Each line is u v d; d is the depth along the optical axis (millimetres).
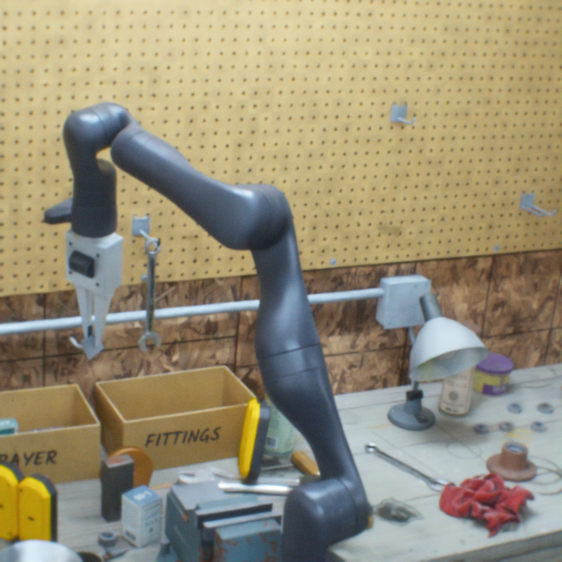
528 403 2688
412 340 2625
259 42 2238
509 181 2606
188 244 2333
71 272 1957
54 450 2175
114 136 1824
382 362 2674
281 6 2229
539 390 2755
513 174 2603
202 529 1846
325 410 1649
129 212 2255
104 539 2026
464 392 2570
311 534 1616
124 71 2148
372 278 2578
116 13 2127
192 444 2299
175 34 2162
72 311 2310
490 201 2604
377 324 2629
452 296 2689
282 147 2341
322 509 1607
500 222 2637
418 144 2471
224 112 2261
